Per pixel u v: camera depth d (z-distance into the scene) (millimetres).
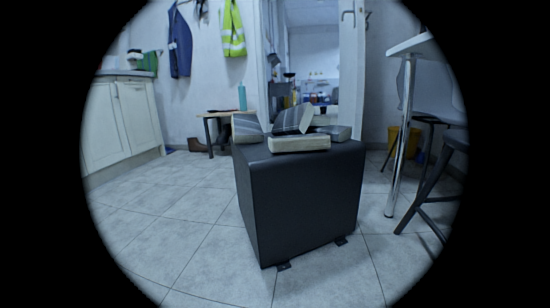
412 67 547
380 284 453
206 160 1657
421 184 747
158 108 1962
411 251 547
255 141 632
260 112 1783
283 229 523
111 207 892
